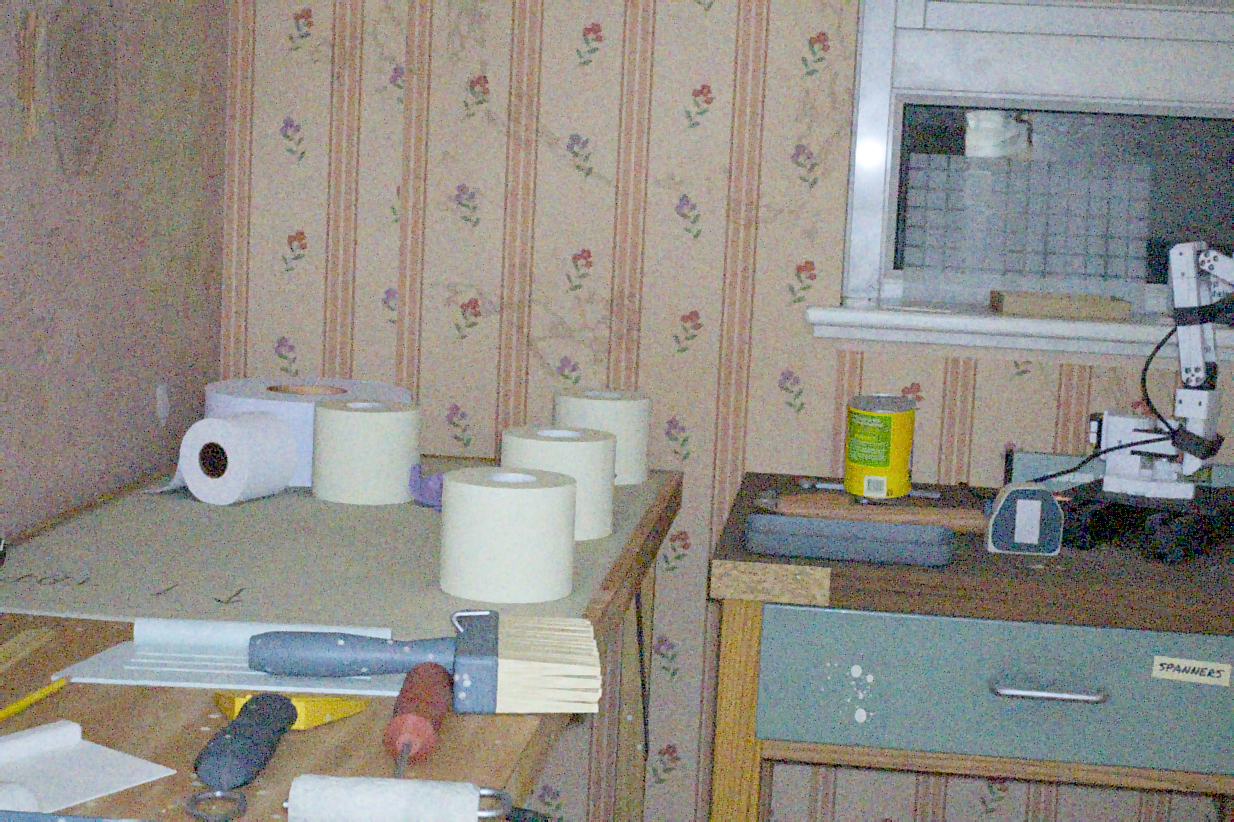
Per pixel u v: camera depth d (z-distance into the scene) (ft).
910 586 6.164
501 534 5.453
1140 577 6.238
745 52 7.805
